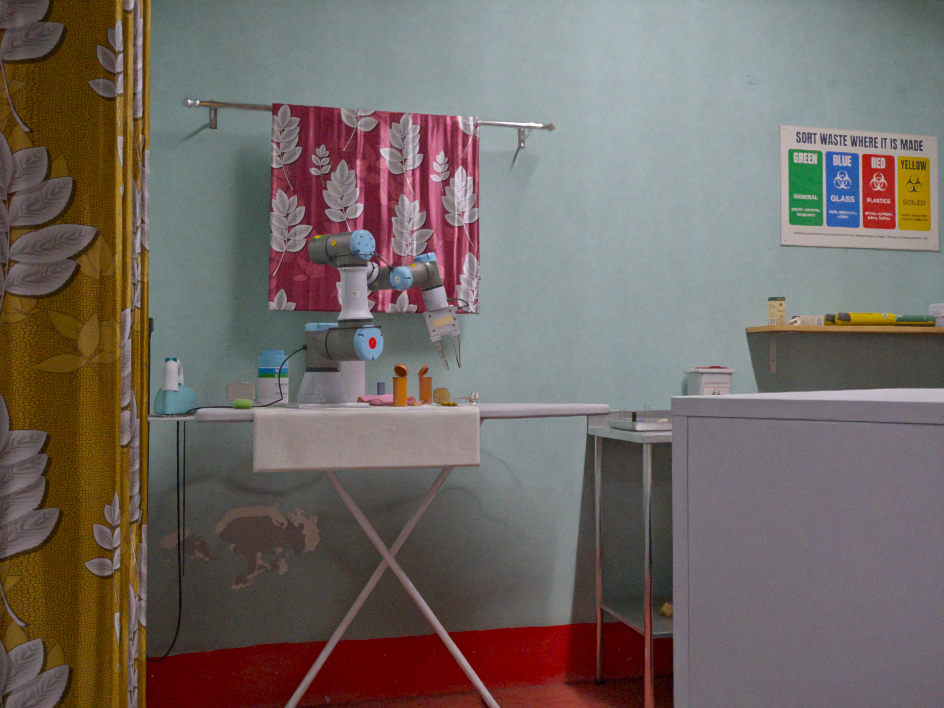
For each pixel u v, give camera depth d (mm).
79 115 817
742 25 3041
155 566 2548
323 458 2209
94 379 816
